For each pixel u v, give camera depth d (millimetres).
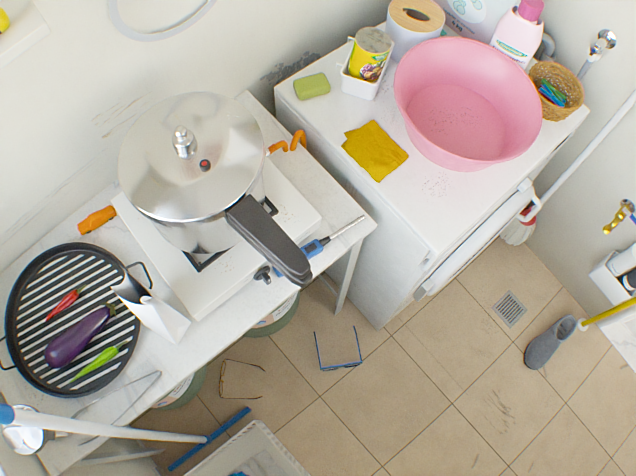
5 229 887
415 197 1000
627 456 1584
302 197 979
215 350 932
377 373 1705
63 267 976
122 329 936
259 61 1090
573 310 1796
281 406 1656
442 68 1065
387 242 1138
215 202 730
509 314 1788
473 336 1757
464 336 1756
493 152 1040
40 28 430
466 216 989
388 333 1755
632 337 1758
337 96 1082
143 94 911
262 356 1716
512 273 1845
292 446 1609
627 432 1620
